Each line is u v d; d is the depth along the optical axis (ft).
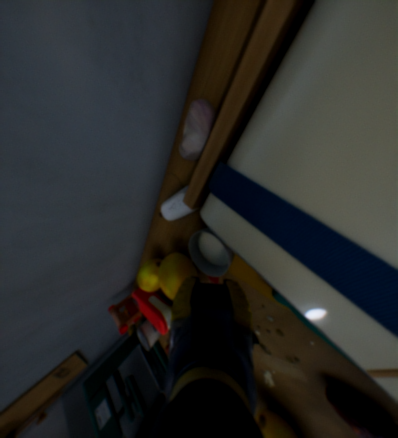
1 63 0.263
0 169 0.346
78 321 1.248
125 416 3.162
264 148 0.213
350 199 0.165
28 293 0.650
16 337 0.785
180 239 0.844
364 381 0.401
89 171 0.502
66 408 2.925
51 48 0.291
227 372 0.174
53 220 0.520
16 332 0.759
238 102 0.262
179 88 0.548
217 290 0.230
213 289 0.233
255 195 0.233
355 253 0.169
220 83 0.482
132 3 0.330
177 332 0.255
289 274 0.230
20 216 0.438
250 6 0.382
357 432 0.374
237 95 0.260
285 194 0.208
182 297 0.370
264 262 0.255
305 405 0.543
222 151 0.317
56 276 0.710
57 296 0.816
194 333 0.178
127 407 1.247
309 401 0.528
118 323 1.262
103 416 1.182
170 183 0.789
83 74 0.346
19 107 0.309
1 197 0.379
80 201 0.549
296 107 0.179
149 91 0.477
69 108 0.365
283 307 0.513
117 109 0.443
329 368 0.456
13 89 0.289
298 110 0.178
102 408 1.209
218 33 0.451
